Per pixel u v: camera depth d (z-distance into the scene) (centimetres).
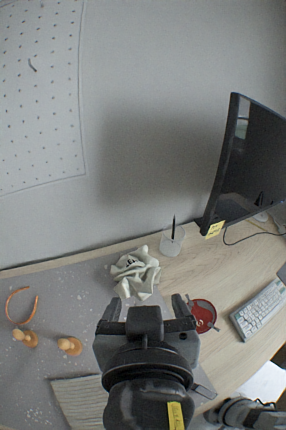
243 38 25.7
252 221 77.5
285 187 47.9
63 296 44.3
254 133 25.1
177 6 16.6
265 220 77.1
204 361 31.3
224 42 27.2
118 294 47.3
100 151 41.3
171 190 61.1
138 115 38.6
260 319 37.4
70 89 25.8
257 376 27.1
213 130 50.3
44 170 35.2
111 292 47.6
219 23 21.4
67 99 27.1
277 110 53.7
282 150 32.8
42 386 20.2
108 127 37.8
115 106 34.7
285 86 44.2
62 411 15.5
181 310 14.4
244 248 63.4
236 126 22.5
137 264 47.7
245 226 74.3
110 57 25.4
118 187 51.1
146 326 9.1
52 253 56.6
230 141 24.3
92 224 56.2
